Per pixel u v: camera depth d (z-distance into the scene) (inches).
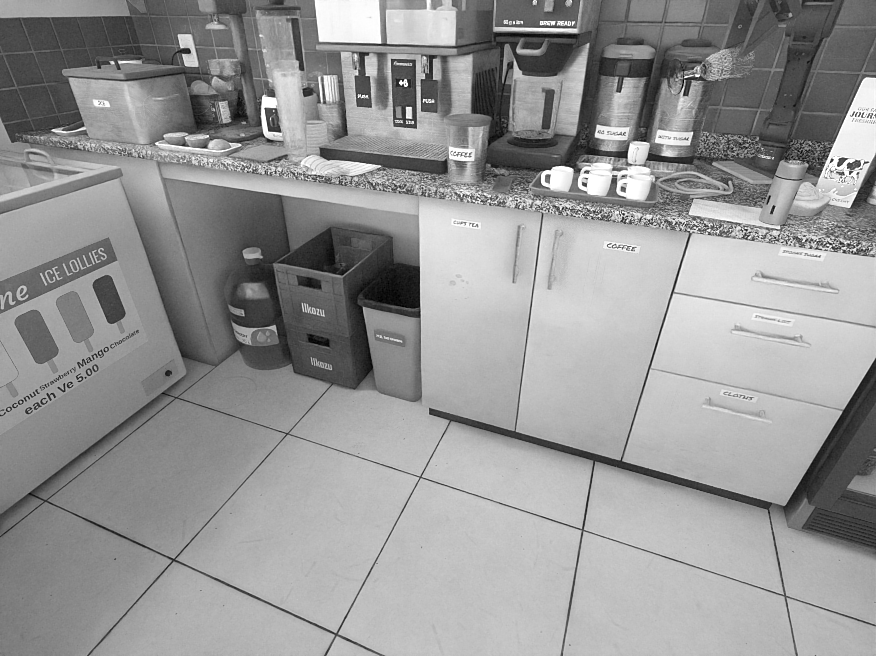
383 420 72.13
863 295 41.81
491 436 69.55
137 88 61.47
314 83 75.84
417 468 64.66
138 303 67.59
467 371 62.53
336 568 53.10
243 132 68.04
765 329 46.24
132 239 64.78
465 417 66.82
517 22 47.17
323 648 46.48
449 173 51.26
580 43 47.66
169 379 75.22
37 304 55.55
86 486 61.96
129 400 69.46
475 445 68.11
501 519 58.29
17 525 57.27
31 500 60.17
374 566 53.31
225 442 68.33
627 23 57.62
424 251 55.85
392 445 68.03
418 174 53.65
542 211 47.04
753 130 58.33
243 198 80.40
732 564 53.72
